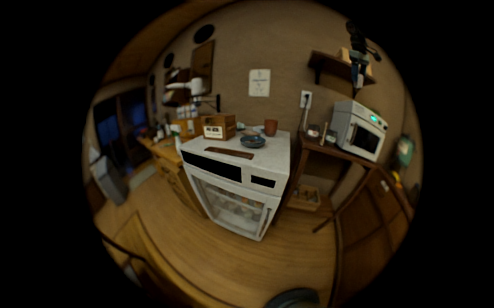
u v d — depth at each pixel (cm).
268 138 44.6
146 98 109.7
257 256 55.8
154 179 117.5
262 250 60.9
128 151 101.7
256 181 26.8
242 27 26.4
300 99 50.2
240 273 41.0
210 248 57.7
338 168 59.9
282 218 90.1
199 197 51.0
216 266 43.7
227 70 53.7
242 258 53.7
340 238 47.8
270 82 51.0
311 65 33.1
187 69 56.1
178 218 75.8
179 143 43.4
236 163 26.4
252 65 47.3
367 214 30.9
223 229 77.1
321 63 25.4
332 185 68.5
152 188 99.9
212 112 77.2
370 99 23.2
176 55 48.4
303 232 72.8
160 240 45.2
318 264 38.4
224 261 49.3
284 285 28.6
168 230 59.2
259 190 28.4
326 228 70.3
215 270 40.1
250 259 53.2
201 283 25.1
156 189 100.9
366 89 21.6
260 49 38.3
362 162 27.5
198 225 75.6
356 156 30.8
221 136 38.4
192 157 33.4
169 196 97.8
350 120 25.4
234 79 56.7
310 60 28.0
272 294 22.0
